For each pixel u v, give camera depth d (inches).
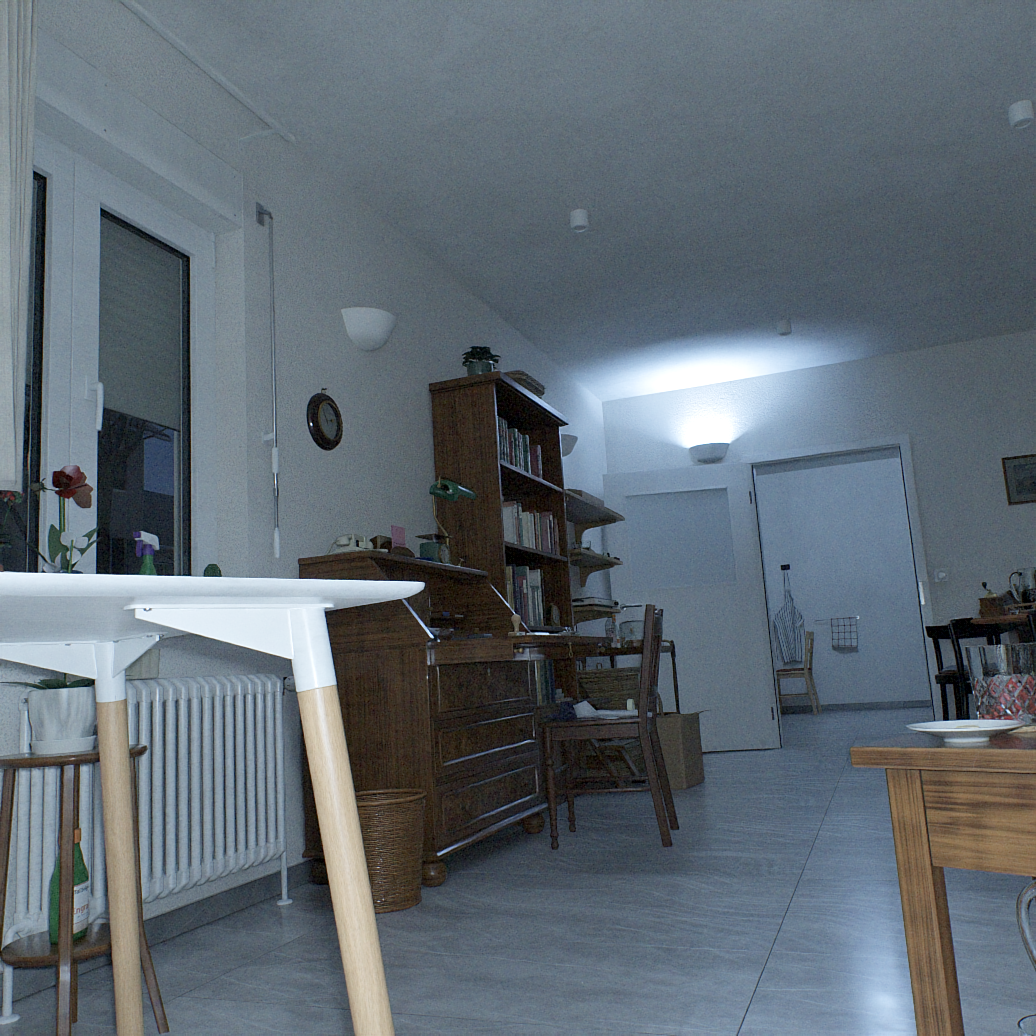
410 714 117.43
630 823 150.32
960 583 243.41
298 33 115.47
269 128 133.38
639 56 124.00
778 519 414.38
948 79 133.40
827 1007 67.68
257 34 115.19
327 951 89.72
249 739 105.67
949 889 97.85
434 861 114.52
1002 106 141.03
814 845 124.29
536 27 117.12
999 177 162.66
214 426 121.78
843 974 74.33
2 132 80.22
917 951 37.40
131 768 73.05
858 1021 64.78
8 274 78.41
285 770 119.78
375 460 150.89
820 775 193.49
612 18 116.37
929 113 141.65
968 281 208.82
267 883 113.32
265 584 33.08
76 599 30.54
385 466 153.77
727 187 160.12
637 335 229.87
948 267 200.31
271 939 95.22
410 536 159.13
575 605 214.88
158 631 49.14
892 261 195.33
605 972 78.46
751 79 130.49
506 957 84.28
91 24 102.97
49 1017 76.09
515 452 176.67
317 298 140.13
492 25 116.25
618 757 201.74
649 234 175.89
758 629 257.81
